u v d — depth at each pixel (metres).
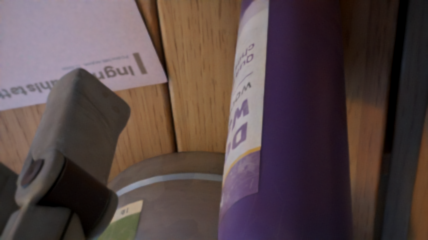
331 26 0.333
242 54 0.321
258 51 0.310
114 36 0.398
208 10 0.384
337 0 0.363
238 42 0.338
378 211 0.556
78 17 0.391
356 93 0.413
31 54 0.410
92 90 0.174
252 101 0.290
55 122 0.164
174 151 0.456
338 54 0.329
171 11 0.387
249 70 0.306
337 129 0.289
